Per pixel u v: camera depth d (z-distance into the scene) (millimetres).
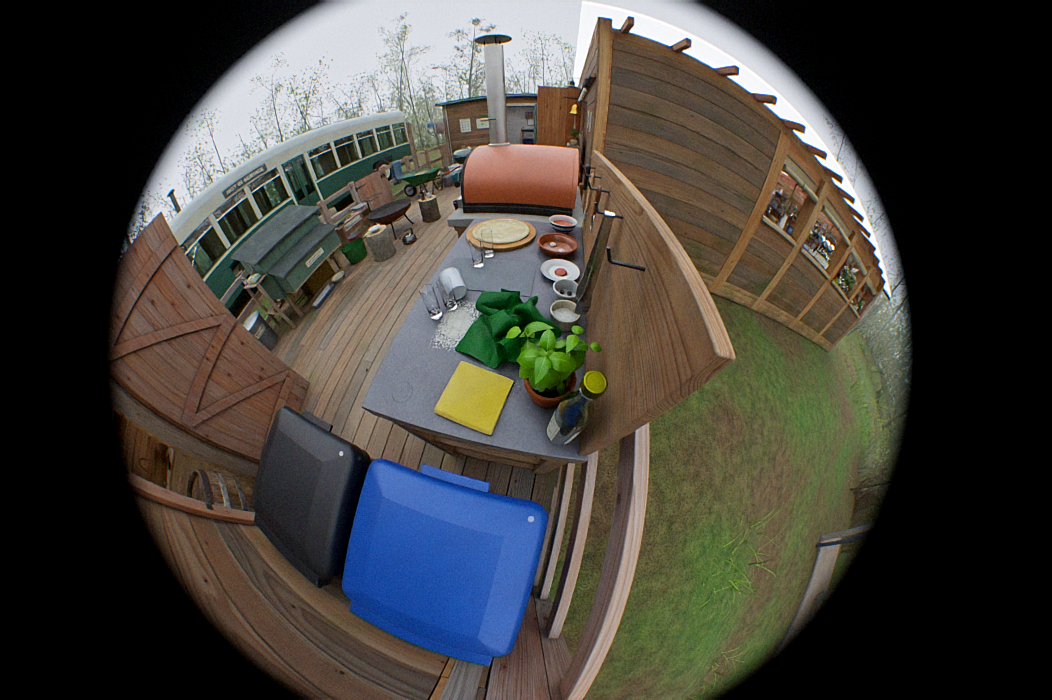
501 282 774
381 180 3311
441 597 293
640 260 265
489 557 357
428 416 525
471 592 306
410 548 359
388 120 4168
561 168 971
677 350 165
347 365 1680
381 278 2321
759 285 1655
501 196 1128
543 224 1036
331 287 2270
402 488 444
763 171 668
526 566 350
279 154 1765
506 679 153
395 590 290
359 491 505
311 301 2250
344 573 299
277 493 374
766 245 1230
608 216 346
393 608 257
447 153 4951
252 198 1745
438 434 539
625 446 471
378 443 1329
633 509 350
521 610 289
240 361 824
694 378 139
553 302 717
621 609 222
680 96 585
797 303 1433
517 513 420
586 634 223
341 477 451
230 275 1917
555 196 1068
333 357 1732
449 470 1248
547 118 1810
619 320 345
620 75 642
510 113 5494
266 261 1365
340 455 479
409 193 4020
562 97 1512
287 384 1285
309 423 537
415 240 2732
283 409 548
